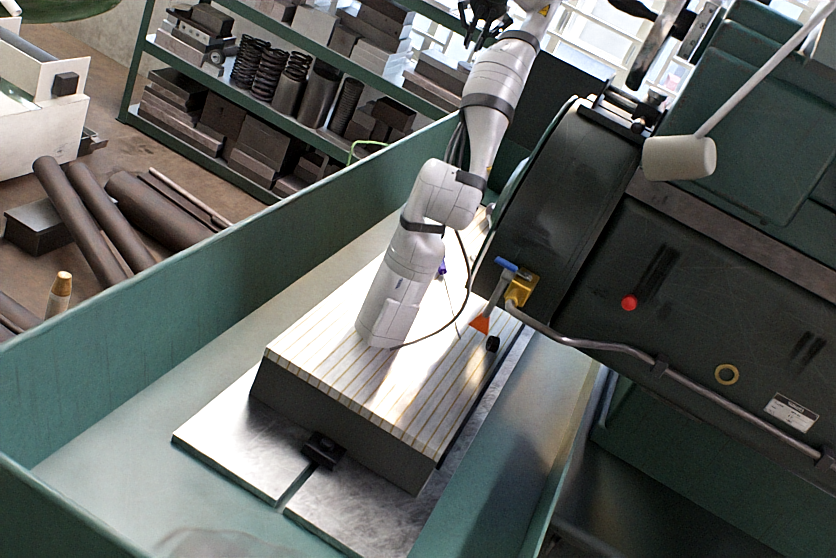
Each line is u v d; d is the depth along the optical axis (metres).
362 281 1.577
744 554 1.766
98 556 0.847
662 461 1.850
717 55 1.201
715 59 1.203
